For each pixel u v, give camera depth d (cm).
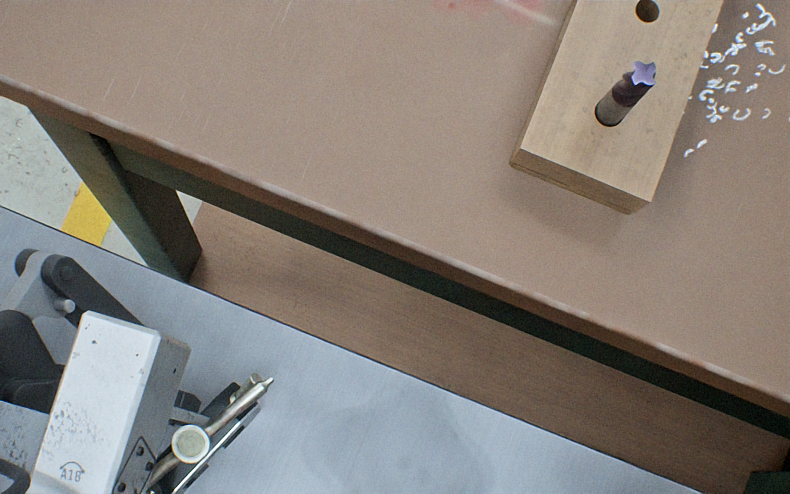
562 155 55.2
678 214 58.8
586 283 58.0
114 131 58.7
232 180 58.9
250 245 127.9
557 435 60.9
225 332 60.6
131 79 58.1
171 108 58.0
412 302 128.1
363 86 58.8
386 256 71.2
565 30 56.5
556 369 127.9
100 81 58.0
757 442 128.1
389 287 128.1
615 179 55.2
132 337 35.3
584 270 58.1
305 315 127.2
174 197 99.9
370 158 58.3
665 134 55.7
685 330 58.0
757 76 60.1
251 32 58.8
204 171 59.5
